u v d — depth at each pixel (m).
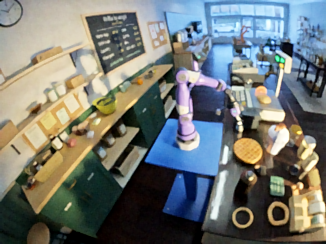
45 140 1.059
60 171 0.906
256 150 0.696
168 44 3.303
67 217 0.871
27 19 0.683
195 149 0.817
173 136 0.946
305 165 0.512
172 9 3.295
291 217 0.370
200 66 4.626
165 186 1.630
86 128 1.215
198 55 0.837
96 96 1.617
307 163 0.497
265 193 0.524
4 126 0.631
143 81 2.075
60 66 1.124
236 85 1.420
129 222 1.315
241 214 0.489
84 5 1.158
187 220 1.240
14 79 0.626
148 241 1.118
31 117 0.876
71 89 1.166
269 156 0.675
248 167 0.668
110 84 1.805
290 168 0.554
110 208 1.368
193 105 2.952
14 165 0.771
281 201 0.460
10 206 0.660
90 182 1.131
